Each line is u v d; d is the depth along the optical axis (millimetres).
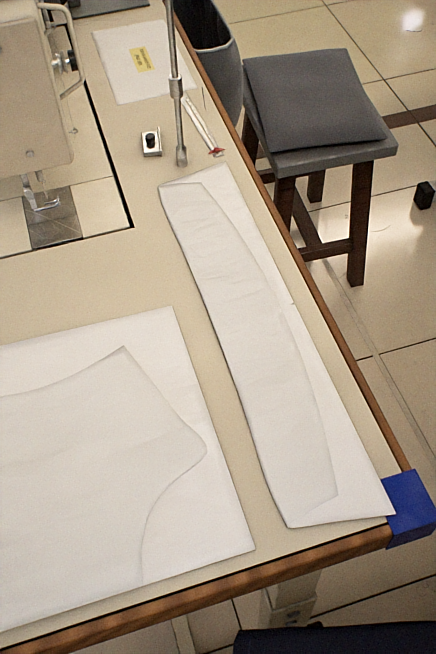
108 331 716
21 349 705
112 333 715
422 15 2453
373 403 660
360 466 619
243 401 662
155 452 629
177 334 712
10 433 645
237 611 1258
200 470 621
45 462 626
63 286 758
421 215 1854
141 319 725
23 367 692
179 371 685
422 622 524
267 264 767
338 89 1394
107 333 715
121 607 553
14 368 692
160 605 553
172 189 840
